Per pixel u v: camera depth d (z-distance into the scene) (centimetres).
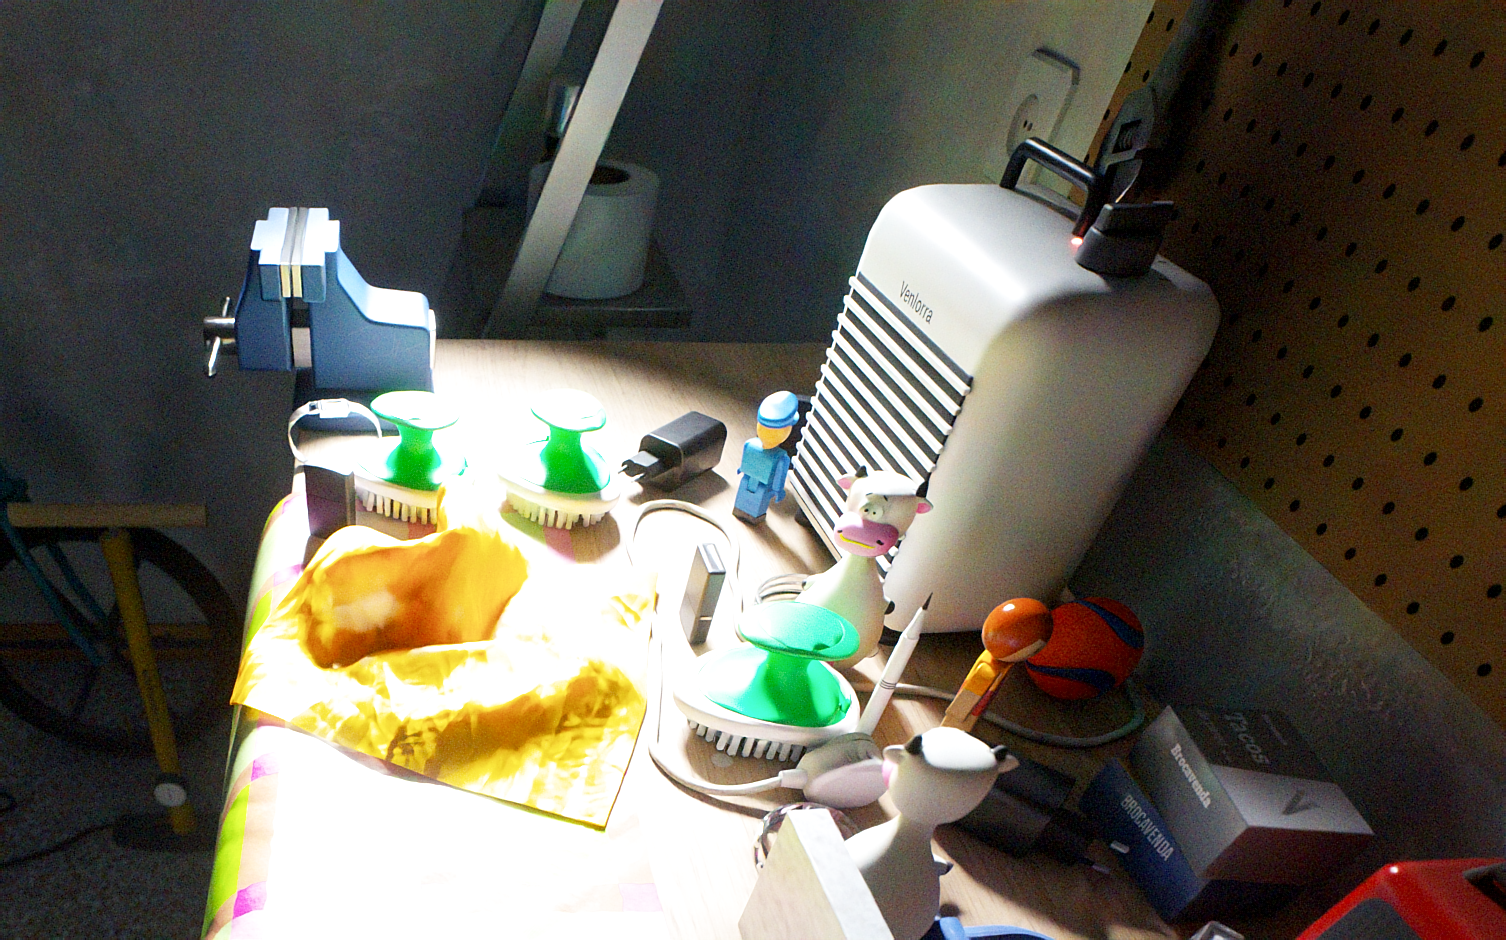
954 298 55.7
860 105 108.0
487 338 117.2
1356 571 51.2
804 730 57.7
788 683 58.3
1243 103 57.7
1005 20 82.8
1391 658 51.6
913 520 61.0
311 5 128.9
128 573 134.5
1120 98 67.2
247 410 169.4
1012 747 61.5
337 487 70.9
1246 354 57.6
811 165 120.4
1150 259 50.8
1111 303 50.7
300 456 81.6
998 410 54.2
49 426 170.6
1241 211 57.9
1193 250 61.3
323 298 79.2
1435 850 49.5
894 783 43.1
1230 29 58.5
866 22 106.4
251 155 141.3
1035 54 78.0
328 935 50.5
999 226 56.0
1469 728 47.9
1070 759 60.9
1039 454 55.8
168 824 176.0
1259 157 56.6
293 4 128.7
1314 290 53.4
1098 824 52.7
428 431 73.3
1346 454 51.7
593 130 101.8
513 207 139.5
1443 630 47.1
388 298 86.7
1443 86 46.8
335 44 132.0
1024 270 52.5
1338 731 54.5
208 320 86.1
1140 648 60.4
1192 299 51.1
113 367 163.3
